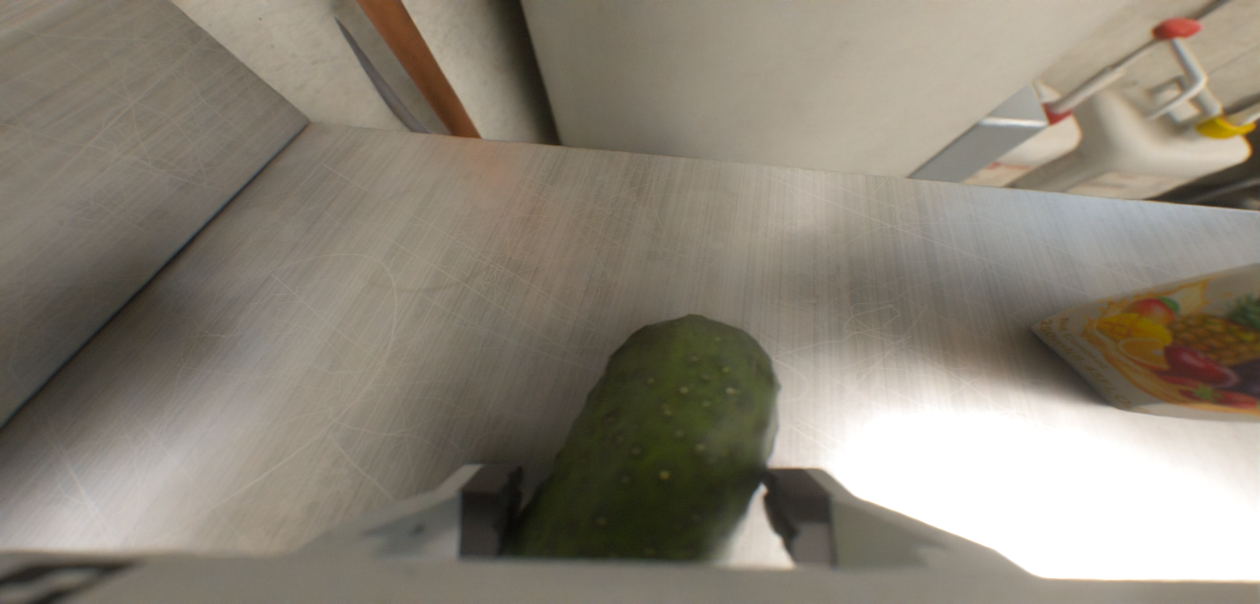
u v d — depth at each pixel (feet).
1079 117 2.790
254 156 0.574
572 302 0.455
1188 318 0.289
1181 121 2.477
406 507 0.232
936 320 0.427
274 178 0.583
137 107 0.442
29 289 0.396
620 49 0.791
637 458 0.237
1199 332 0.287
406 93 0.898
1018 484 0.344
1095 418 0.370
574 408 0.392
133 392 0.418
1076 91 2.214
